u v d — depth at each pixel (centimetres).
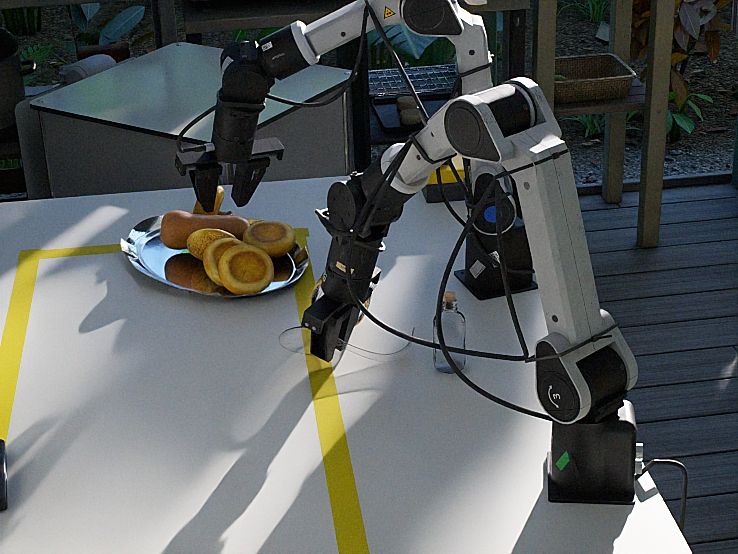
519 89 137.3
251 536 138.6
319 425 156.9
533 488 144.5
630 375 140.0
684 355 332.8
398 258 196.2
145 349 174.5
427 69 390.7
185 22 321.5
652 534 136.8
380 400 161.4
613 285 367.7
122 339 177.1
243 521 140.9
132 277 193.5
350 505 142.8
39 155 265.3
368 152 345.9
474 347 172.2
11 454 153.6
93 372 169.6
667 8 357.2
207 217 198.4
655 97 367.8
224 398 163.0
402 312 181.3
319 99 251.2
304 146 250.3
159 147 236.8
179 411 160.7
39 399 164.2
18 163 507.4
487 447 151.8
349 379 166.1
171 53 273.3
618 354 140.0
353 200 153.7
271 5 332.3
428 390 163.1
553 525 138.6
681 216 406.9
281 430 156.3
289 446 153.2
